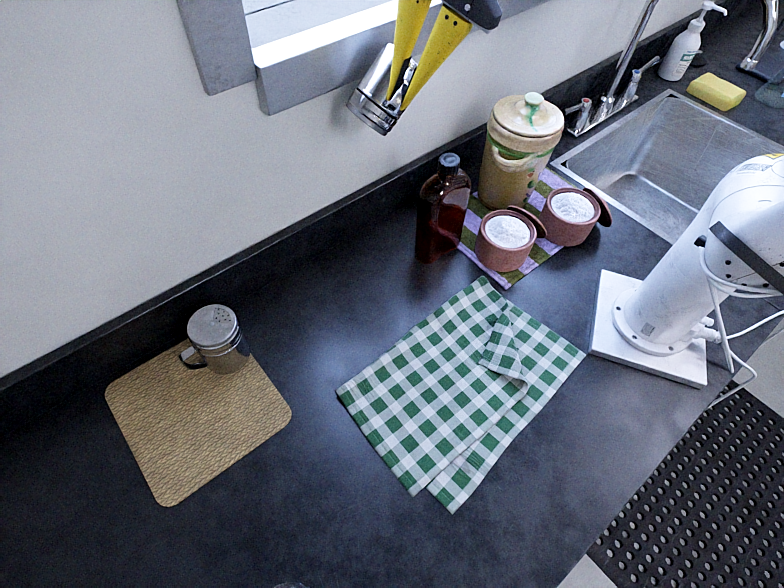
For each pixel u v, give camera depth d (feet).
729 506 4.773
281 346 2.406
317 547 1.881
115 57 1.457
